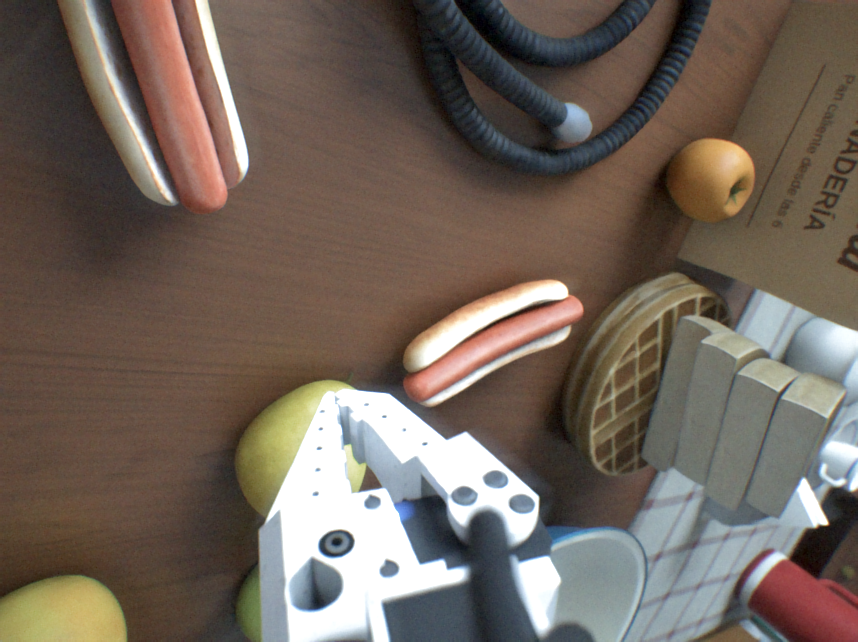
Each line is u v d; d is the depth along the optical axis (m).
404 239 0.337
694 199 0.410
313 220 0.302
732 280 0.554
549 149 0.367
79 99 0.229
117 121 0.213
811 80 0.421
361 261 0.328
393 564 0.135
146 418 0.298
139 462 0.306
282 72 0.265
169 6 0.204
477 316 0.356
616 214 0.426
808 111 0.420
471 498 0.145
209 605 0.373
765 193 0.438
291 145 0.280
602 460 0.487
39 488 0.284
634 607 0.586
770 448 0.419
